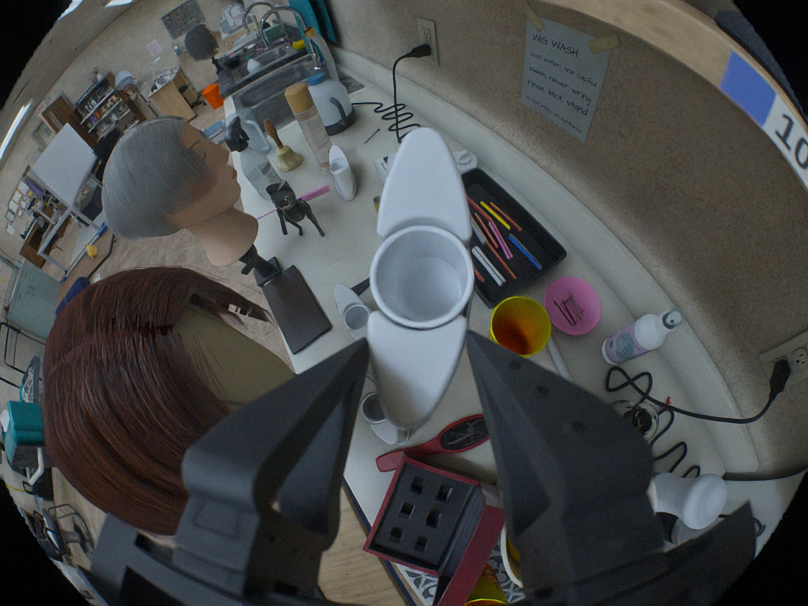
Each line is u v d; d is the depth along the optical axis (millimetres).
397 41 623
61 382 81
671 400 358
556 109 374
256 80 1191
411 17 502
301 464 78
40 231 2981
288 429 57
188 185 303
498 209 559
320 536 66
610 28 202
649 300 378
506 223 543
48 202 1652
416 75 669
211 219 390
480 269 522
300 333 517
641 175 303
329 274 573
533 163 500
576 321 443
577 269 491
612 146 323
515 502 64
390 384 100
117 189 238
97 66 2048
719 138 166
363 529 376
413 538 326
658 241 330
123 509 88
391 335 111
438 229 123
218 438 51
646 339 304
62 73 1521
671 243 308
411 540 325
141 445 91
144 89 3020
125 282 123
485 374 85
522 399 59
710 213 226
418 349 107
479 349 90
